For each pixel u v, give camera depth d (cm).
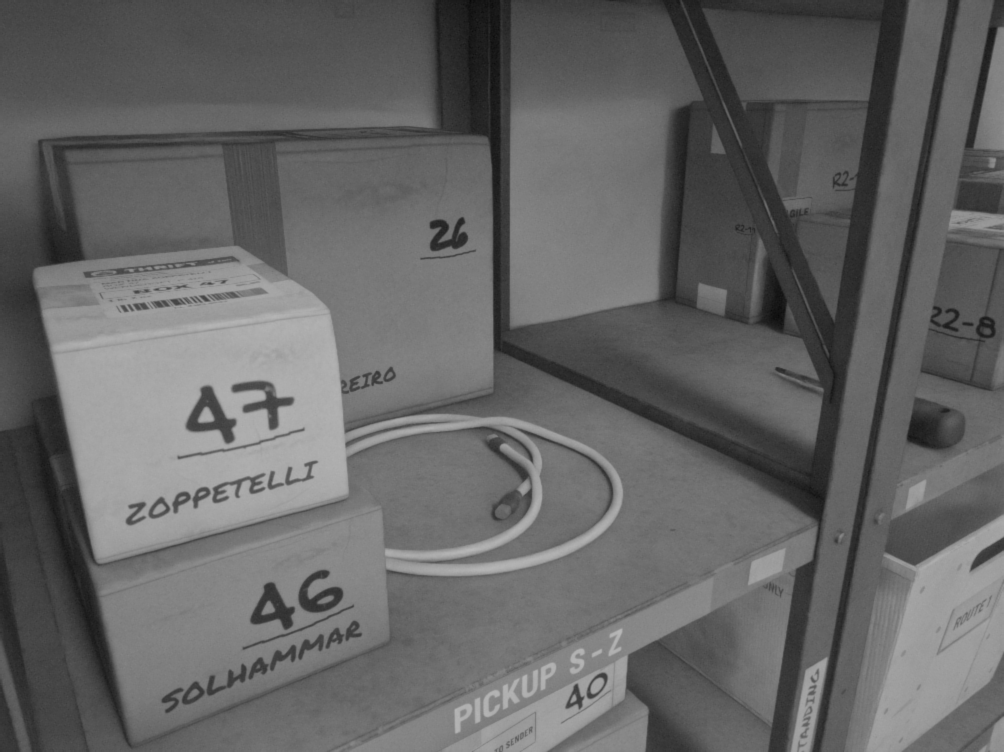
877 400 54.1
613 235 103.7
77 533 36.7
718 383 79.2
